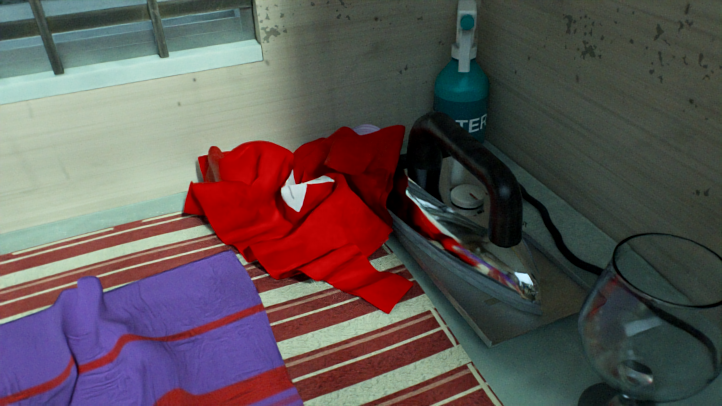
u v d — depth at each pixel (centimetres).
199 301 57.0
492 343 50.9
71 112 64.7
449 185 62.3
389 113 81.7
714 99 49.8
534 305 53.2
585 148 66.3
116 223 69.2
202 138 72.5
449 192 61.2
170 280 59.5
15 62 62.0
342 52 74.1
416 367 49.9
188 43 68.1
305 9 69.3
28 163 65.7
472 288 56.6
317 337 52.9
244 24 69.5
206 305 56.5
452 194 59.3
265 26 68.4
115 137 68.1
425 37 77.8
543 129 72.6
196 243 64.7
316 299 57.0
